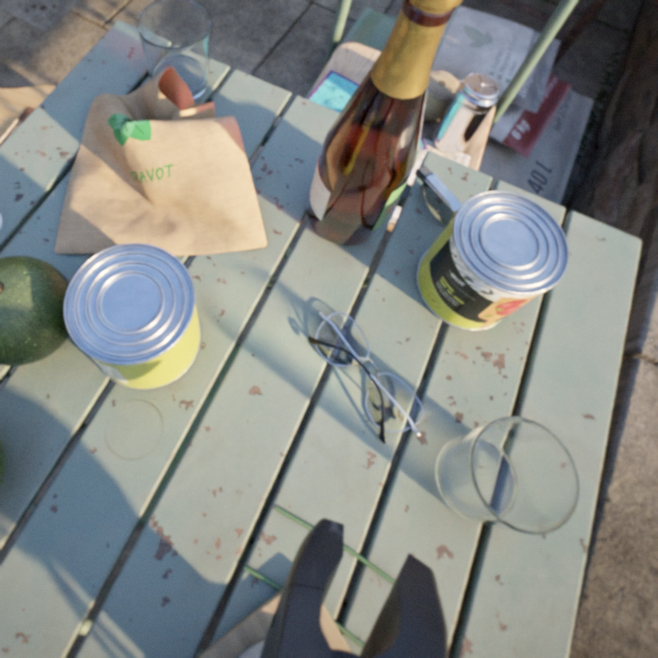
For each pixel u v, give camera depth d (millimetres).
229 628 412
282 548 439
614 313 555
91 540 434
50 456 460
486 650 416
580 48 1772
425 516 456
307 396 497
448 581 436
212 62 682
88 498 447
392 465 1141
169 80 602
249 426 481
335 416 490
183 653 404
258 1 1782
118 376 448
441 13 331
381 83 389
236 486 458
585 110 1577
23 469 454
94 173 582
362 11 1792
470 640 418
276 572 431
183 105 609
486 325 527
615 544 655
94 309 418
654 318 798
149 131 533
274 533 444
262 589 425
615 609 623
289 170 613
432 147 967
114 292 425
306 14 1767
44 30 1659
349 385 504
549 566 445
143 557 430
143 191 571
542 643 420
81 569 424
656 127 1205
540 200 615
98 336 406
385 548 444
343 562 437
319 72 1651
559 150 1449
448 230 487
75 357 500
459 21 1348
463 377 514
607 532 661
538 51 940
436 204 588
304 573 270
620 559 648
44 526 436
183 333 410
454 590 433
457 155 962
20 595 414
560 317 549
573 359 529
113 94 631
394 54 367
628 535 660
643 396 742
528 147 1348
